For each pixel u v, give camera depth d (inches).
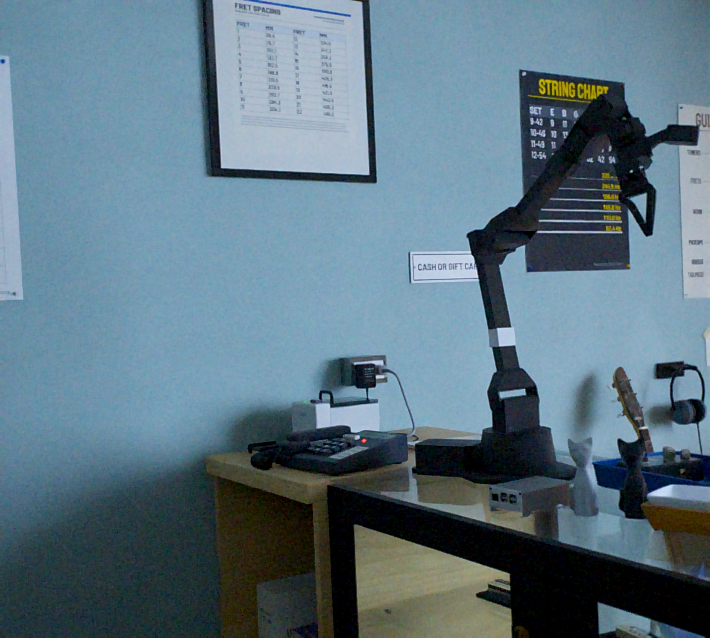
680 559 102.24
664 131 58.05
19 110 73.97
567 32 106.49
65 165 75.89
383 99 92.81
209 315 82.70
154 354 79.95
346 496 65.91
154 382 79.95
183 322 81.37
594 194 108.78
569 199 106.61
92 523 77.11
